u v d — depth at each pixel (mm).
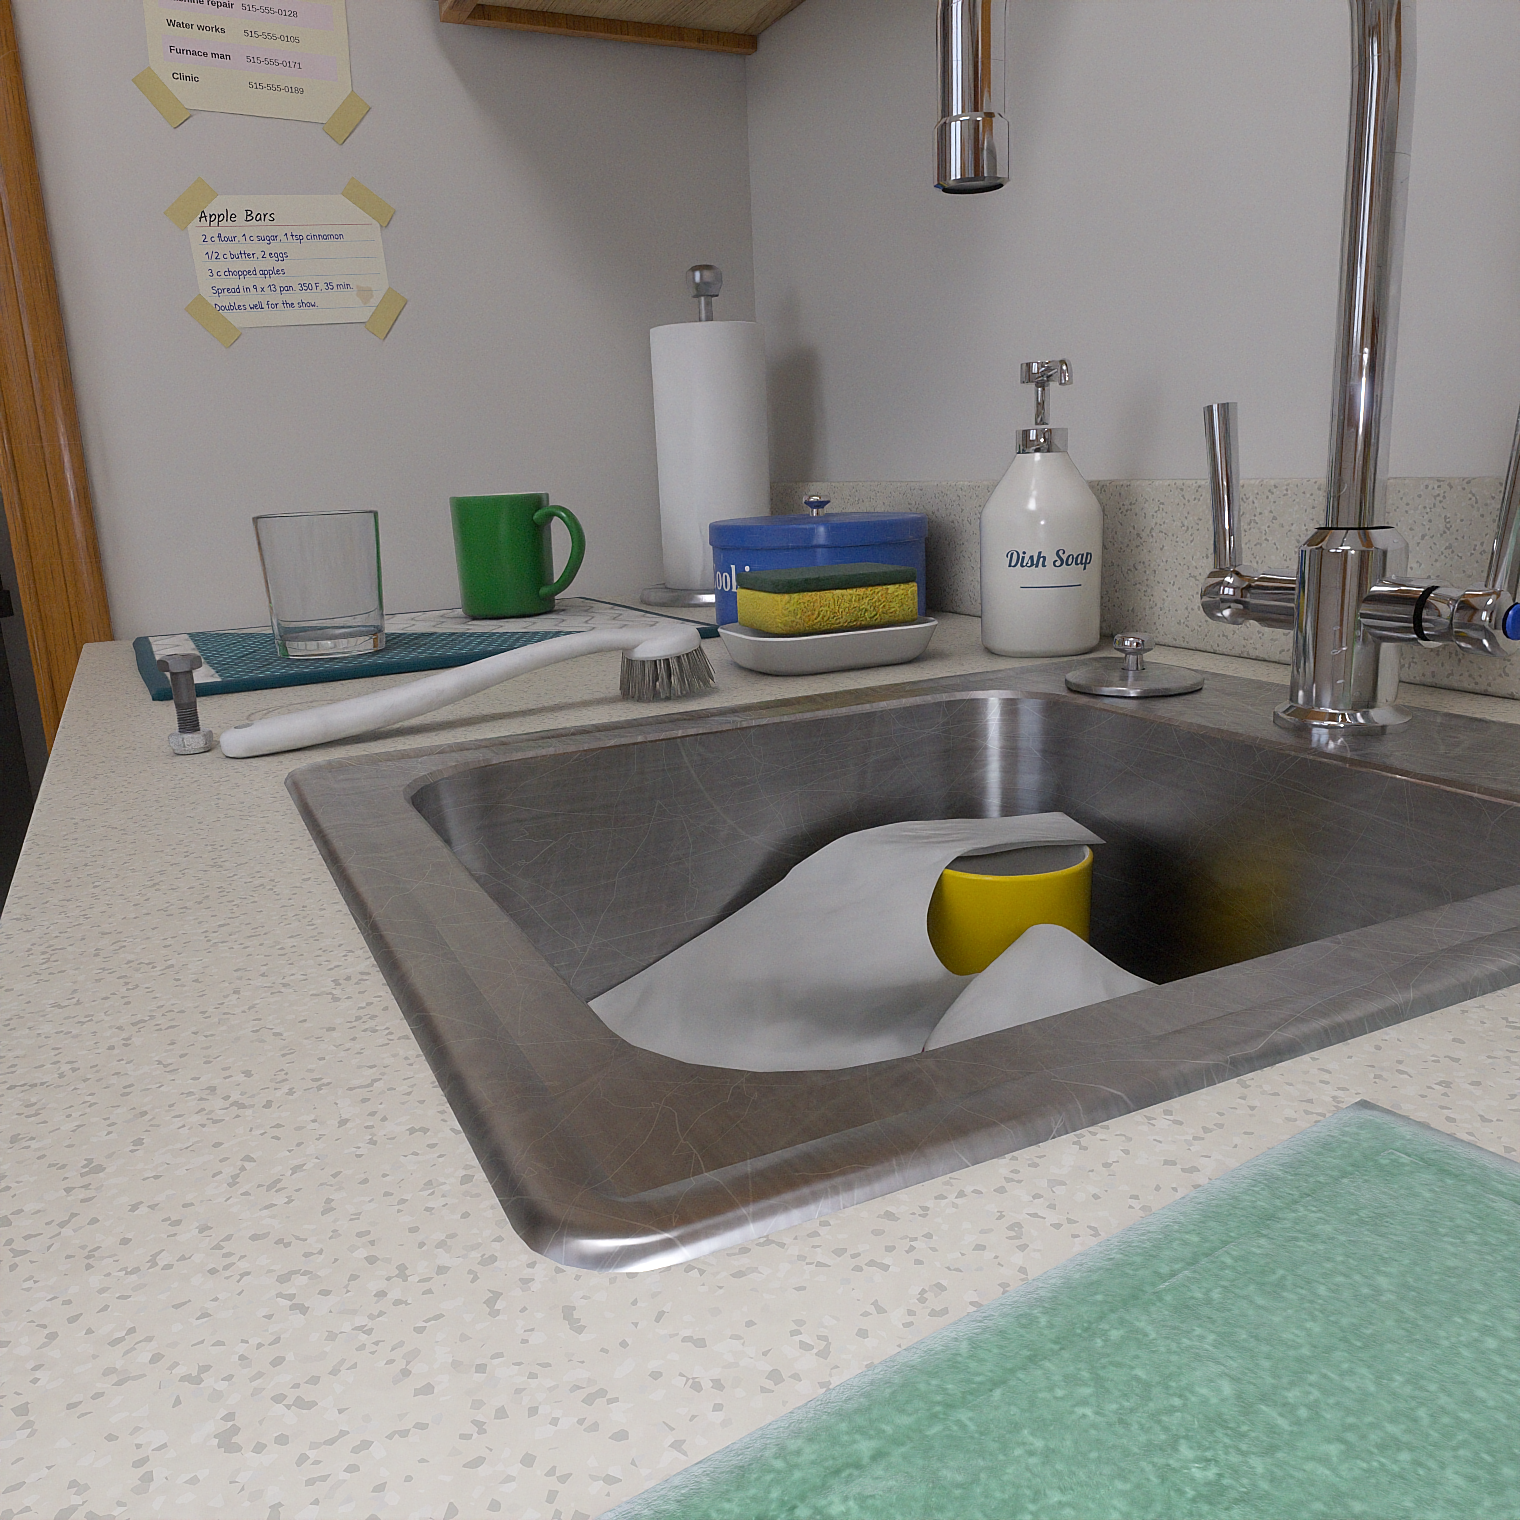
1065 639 740
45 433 982
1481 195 577
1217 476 569
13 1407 172
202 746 584
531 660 628
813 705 622
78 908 376
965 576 946
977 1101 234
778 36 1124
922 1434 155
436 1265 199
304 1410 169
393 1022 288
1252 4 674
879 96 996
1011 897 531
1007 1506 144
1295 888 501
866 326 1060
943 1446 153
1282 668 680
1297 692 529
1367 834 470
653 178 1168
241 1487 157
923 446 1009
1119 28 761
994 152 396
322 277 1060
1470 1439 151
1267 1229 193
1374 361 491
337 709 586
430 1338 182
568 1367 175
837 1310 184
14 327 962
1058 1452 152
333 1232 209
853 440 1104
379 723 592
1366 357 491
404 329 1097
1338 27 630
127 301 1002
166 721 667
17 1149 239
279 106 1022
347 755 566
